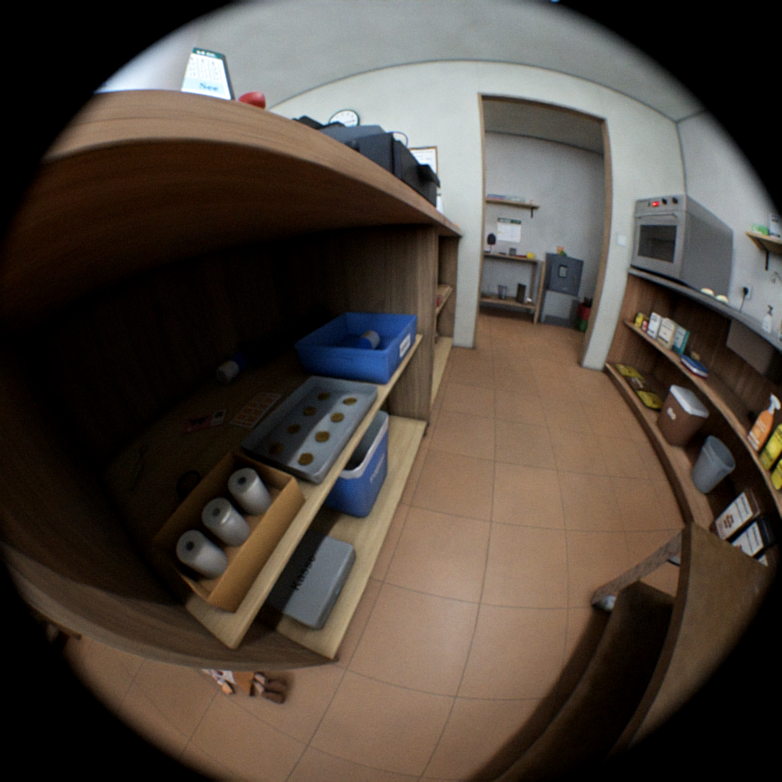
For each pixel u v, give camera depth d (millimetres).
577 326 2577
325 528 687
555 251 2446
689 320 911
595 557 572
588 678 186
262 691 270
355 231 741
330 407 531
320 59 572
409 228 689
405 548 718
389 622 515
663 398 1149
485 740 163
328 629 432
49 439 109
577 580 526
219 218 208
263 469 329
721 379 614
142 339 437
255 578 230
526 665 346
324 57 557
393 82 866
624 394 1323
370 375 604
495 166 2082
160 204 92
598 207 1861
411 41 443
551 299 2479
